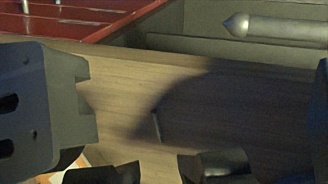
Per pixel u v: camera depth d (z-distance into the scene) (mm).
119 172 165
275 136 328
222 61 344
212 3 1080
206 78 324
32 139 109
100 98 369
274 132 326
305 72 321
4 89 116
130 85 351
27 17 677
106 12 737
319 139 194
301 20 208
